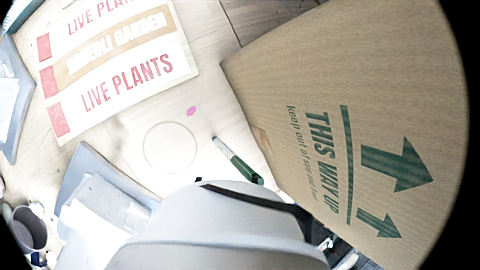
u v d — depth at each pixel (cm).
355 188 9.8
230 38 23.5
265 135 22.1
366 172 8.2
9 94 9.0
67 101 15.9
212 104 24.1
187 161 24.2
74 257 7.5
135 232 14.9
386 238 6.8
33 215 13.5
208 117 24.2
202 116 23.9
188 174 24.5
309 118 12.0
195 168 24.7
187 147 23.9
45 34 11.9
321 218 18.0
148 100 21.2
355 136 8.3
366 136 7.4
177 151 23.5
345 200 11.5
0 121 7.8
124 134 20.6
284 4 25.5
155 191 23.1
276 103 15.5
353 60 6.1
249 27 24.1
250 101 20.9
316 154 13.3
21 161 13.0
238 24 23.5
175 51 20.1
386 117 5.6
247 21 23.8
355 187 9.7
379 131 6.4
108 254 11.5
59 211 15.8
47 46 12.6
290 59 10.4
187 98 22.9
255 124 23.5
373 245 8.5
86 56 16.0
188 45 20.7
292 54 9.9
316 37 7.4
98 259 9.6
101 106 17.9
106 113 18.4
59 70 14.6
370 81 5.8
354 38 5.4
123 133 20.6
